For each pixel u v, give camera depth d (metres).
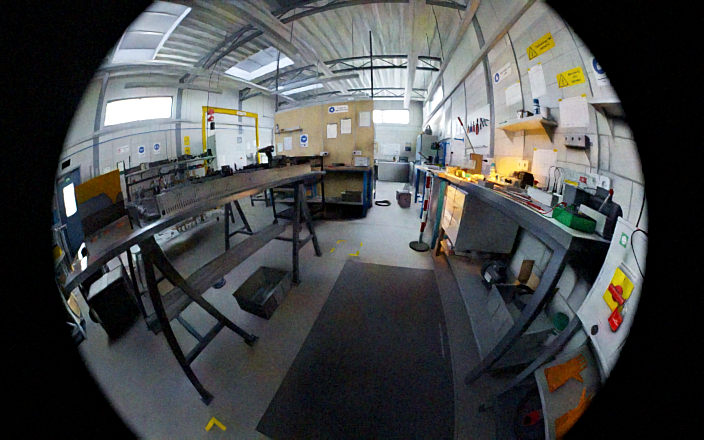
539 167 0.784
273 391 0.586
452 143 3.029
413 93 5.625
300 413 0.496
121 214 0.234
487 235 1.131
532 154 0.847
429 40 2.190
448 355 0.755
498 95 1.127
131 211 0.335
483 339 0.632
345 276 1.531
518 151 1.039
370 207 3.619
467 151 2.269
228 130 4.448
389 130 7.220
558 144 0.522
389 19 1.684
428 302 1.187
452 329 0.928
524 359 0.423
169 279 0.928
